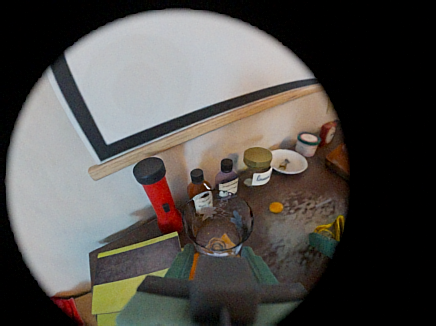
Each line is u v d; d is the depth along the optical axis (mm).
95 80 185
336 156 396
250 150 349
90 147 231
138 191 342
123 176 304
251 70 275
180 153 334
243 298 60
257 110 330
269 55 270
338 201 299
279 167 411
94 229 346
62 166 240
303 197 334
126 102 219
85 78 178
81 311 402
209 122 294
